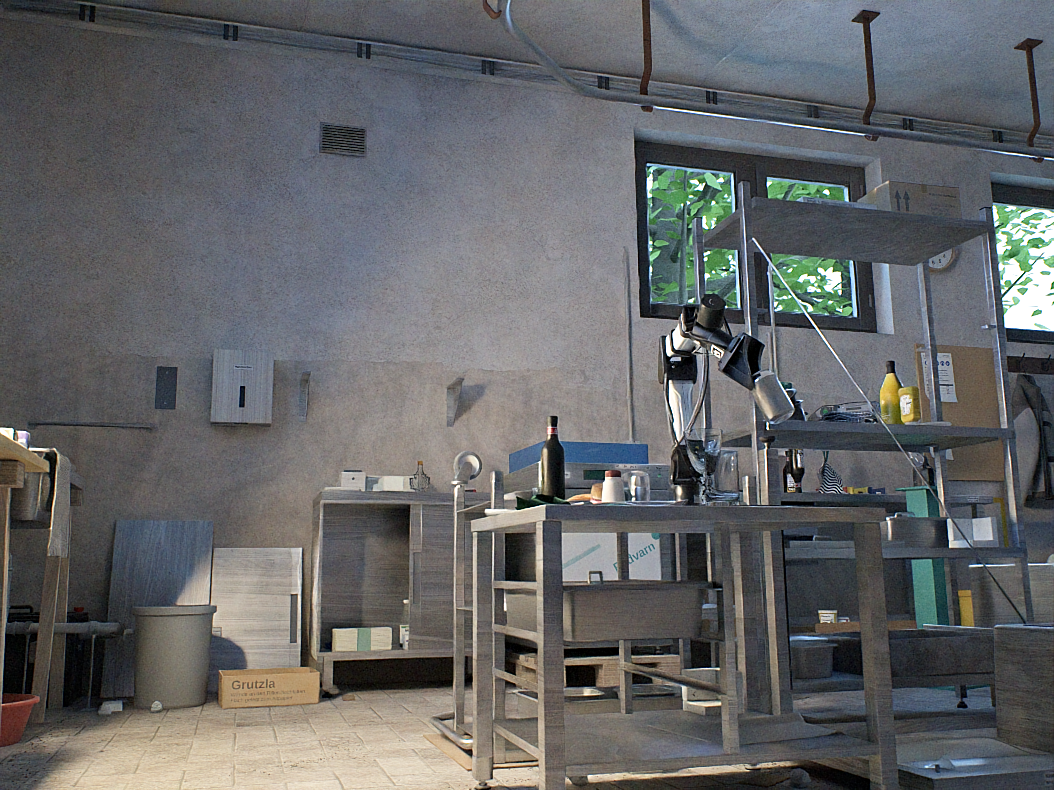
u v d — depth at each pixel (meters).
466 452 3.162
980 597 3.567
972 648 3.148
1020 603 3.263
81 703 3.935
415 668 4.621
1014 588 3.413
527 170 5.251
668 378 2.492
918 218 3.381
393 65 5.094
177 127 4.768
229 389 4.495
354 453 4.722
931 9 4.880
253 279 4.739
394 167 5.044
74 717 3.533
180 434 4.516
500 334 5.041
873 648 1.990
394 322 4.896
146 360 4.532
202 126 4.803
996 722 2.802
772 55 5.292
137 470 4.436
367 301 4.877
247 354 4.546
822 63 5.386
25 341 4.404
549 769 1.766
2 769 2.568
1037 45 5.207
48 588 3.563
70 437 4.383
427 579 4.234
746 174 5.813
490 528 2.221
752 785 2.267
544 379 5.062
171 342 4.580
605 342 5.198
